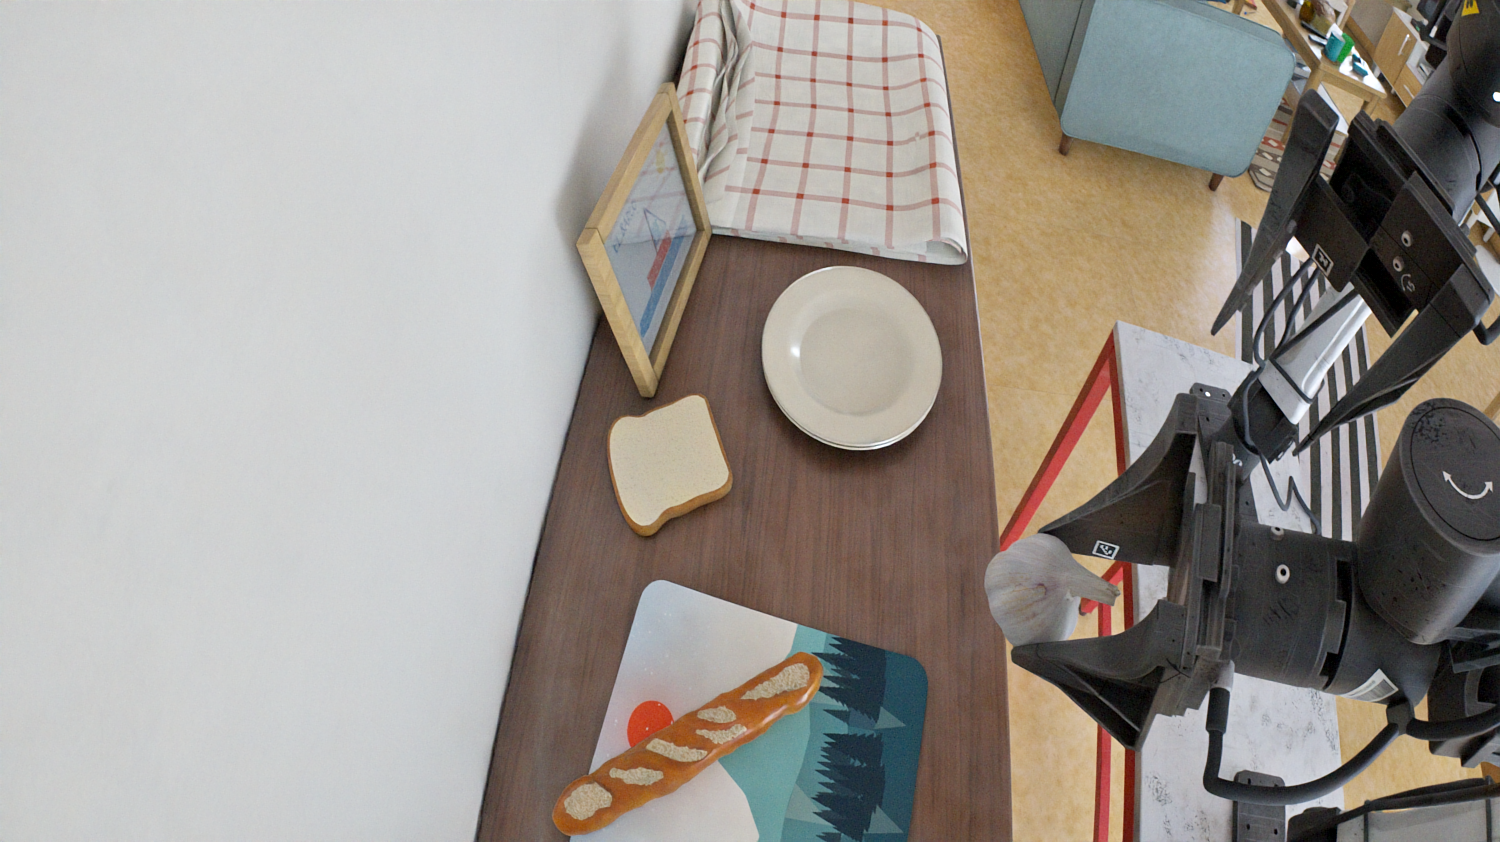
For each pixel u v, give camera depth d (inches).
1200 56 71.60
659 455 24.16
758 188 31.50
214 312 7.89
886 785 18.92
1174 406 10.16
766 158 33.00
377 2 11.02
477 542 18.06
